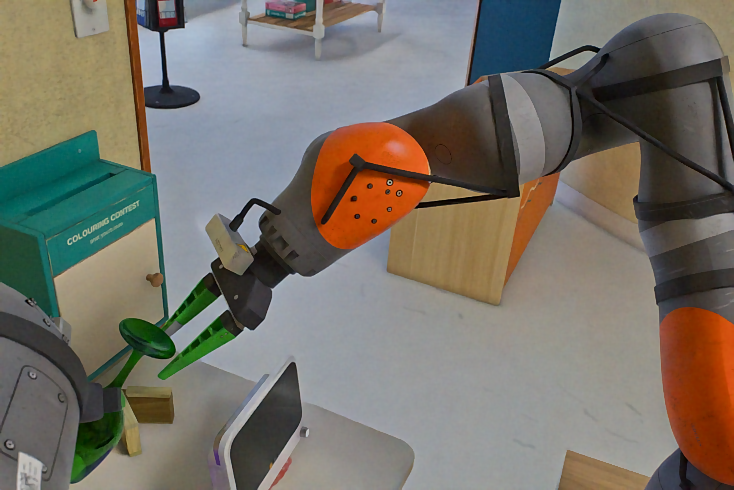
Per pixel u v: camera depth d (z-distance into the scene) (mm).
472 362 2300
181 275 2623
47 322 435
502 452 1964
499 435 2020
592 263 2921
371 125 782
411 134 870
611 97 850
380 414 2060
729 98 794
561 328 2502
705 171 779
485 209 2441
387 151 756
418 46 5879
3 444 332
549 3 3298
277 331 2369
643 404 2180
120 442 1208
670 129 794
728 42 2537
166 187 3252
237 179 3381
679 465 883
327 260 802
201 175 3391
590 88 886
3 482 317
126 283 1161
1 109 1000
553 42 3303
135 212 1131
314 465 1194
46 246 978
